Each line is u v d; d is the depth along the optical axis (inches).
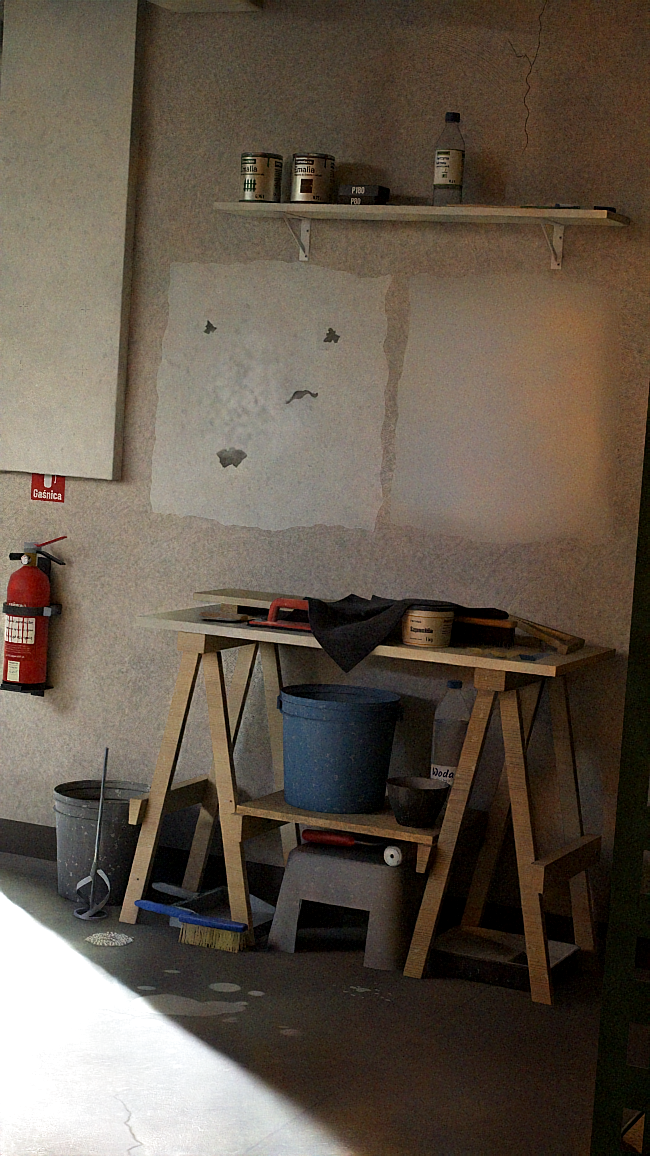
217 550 197.05
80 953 174.84
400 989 170.20
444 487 186.39
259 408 194.01
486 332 183.81
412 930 185.93
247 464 194.89
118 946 177.48
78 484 203.34
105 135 197.74
